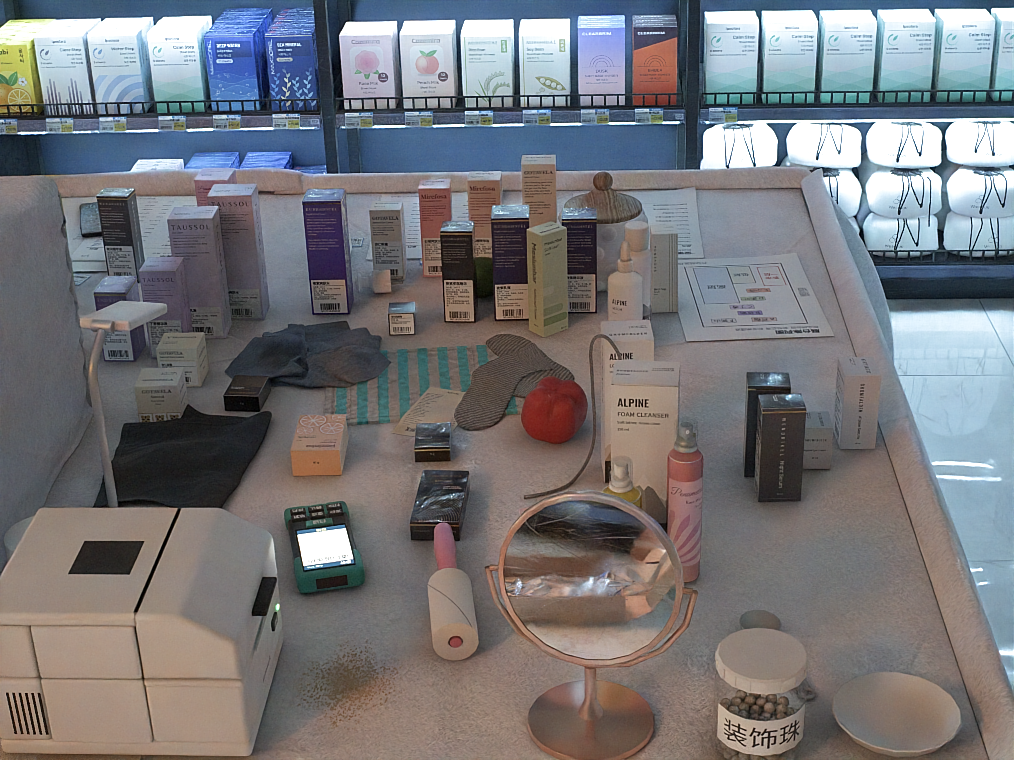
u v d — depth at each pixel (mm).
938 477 3420
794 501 1902
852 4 4240
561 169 4483
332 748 1528
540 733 1525
